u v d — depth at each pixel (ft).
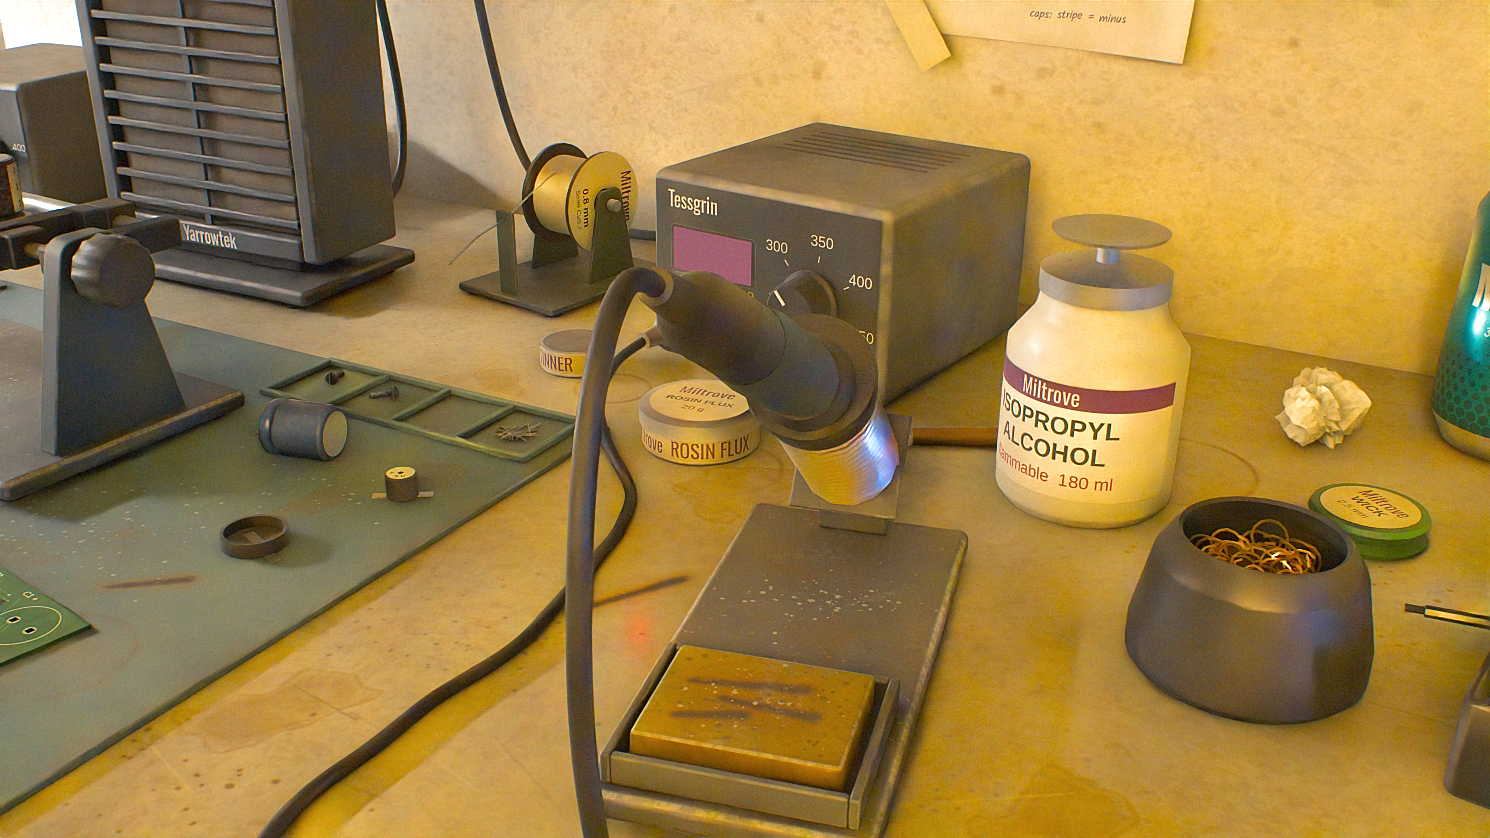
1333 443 1.949
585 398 0.750
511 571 1.620
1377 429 2.013
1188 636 1.371
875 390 1.293
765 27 2.656
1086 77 2.393
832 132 2.346
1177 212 2.395
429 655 1.461
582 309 2.446
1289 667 1.336
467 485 1.798
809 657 1.393
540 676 1.428
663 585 1.595
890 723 1.275
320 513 1.724
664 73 2.798
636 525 1.725
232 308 2.432
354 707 1.376
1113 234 1.703
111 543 1.650
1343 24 2.173
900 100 2.572
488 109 3.045
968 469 1.879
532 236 2.846
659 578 1.609
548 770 1.291
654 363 2.217
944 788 1.273
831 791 1.159
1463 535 1.724
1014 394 1.727
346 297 2.491
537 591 1.580
